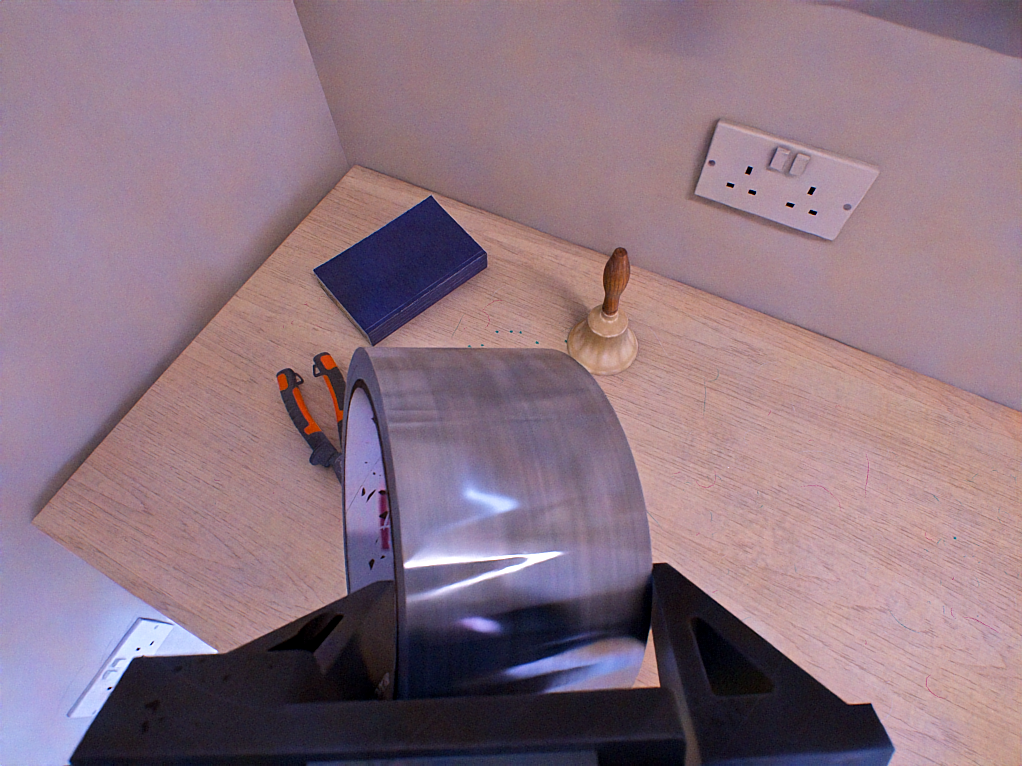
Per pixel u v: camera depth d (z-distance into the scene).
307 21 0.633
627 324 0.602
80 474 0.583
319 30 0.636
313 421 0.586
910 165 0.459
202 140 0.589
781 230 0.570
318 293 0.693
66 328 0.536
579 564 0.121
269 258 0.721
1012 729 0.462
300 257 0.721
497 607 0.113
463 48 0.569
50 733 0.722
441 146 0.700
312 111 0.714
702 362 0.639
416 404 0.124
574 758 0.073
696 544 0.542
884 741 0.090
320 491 0.572
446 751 0.073
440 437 0.120
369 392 0.140
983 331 0.552
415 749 0.073
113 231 0.541
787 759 0.090
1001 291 0.509
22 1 0.402
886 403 0.611
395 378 0.130
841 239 0.546
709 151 0.527
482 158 0.685
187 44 0.531
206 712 0.080
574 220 0.698
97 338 0.571
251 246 0.714
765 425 0.601
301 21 0.637
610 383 0.627
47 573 0.625
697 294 0.685
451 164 0.719
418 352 0.147
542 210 0.710
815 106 0.457
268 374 0.639
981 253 0.489
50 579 0.632
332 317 0.675
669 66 0.487
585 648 0.123
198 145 0.587
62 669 0.700
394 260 0.667
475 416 0.127
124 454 0.594
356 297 0.645
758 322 0.664
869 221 0.516
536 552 0.117
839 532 0.545
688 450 0.588
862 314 0.607
